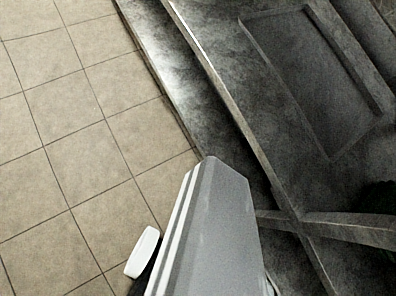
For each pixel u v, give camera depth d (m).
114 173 0.885
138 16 0.853
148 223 0.869
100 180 0.863
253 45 0.529
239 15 0.520
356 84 0.605
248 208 0.068
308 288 0.743
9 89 0.847
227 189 0.067
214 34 0.505
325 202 0.467
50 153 0.833
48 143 0.841
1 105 0.824
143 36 0.832
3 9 0.929
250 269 0.051
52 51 0.940
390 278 0.463
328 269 0.427
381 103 0.626
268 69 0.519
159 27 0.864
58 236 0.765
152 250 0.673
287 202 0.449
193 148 1.000
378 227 0.270
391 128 0.608
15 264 0.704
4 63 0.869
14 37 0.909
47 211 0.777
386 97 0.642
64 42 0.967
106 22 1.053
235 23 0.534
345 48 0.648
